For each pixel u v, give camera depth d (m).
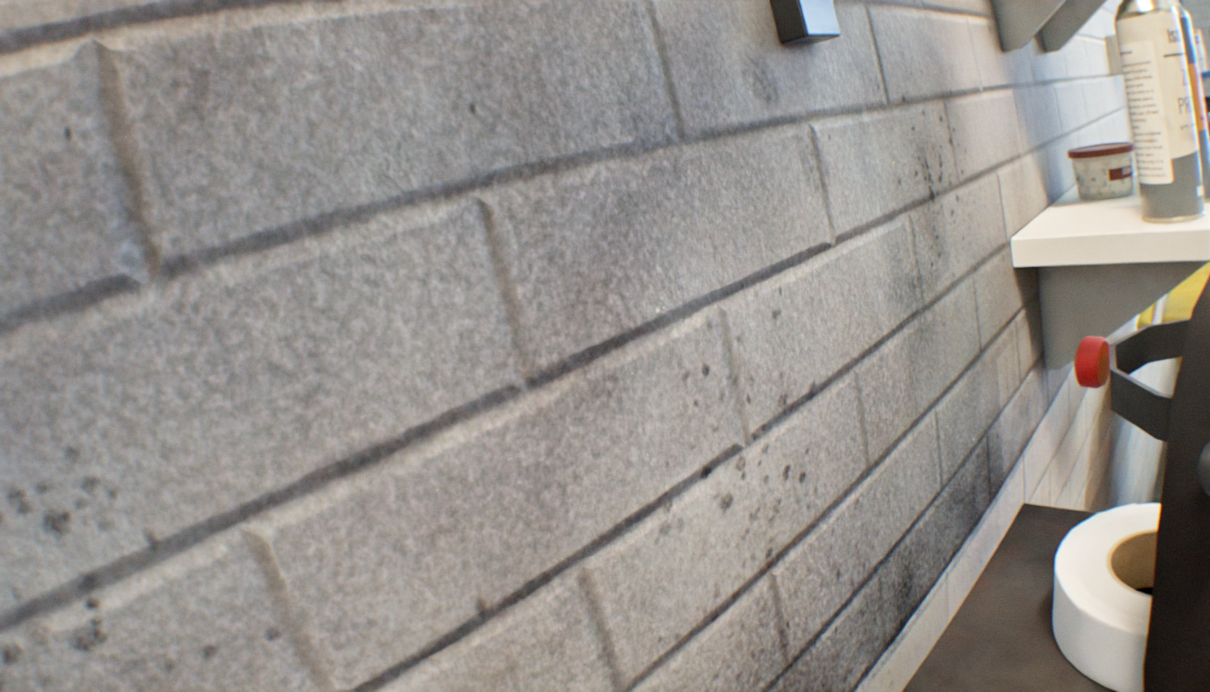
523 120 0.253
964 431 0.540
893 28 0.457
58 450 0.155
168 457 0.175
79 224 0.158
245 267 0.190
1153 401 0.306
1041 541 0.516
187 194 0.177
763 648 0.357
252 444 0.191
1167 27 0.464
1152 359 0.390
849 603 0.418
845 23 0.410
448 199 0.234
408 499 0.225
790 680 0.377
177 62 0.173
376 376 0.218
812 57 0.382
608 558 0.283
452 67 0.233
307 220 0.202
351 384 0.212
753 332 0.343
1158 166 0.509
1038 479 0.715
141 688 0.165
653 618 0.301
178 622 0.174
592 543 0.277
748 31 0.342
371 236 0.216
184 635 0.175
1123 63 0.513
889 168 0.443
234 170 0.186
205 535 0.181
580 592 0.273
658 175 0.299
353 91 0.210
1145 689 0.315
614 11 0.281
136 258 0.169
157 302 0.173
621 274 0.285
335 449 0.209
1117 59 1.159
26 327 0.149
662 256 0.301
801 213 0.371
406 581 0.224
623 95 0.285
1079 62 0.934
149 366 0.172
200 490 0.181
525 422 0.256
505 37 0.247
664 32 0.301
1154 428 0.307
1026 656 0.404
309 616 0.201
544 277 0.260
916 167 0.473
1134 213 0.588
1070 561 0.408
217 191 0.183
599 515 0.279
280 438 0.197
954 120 0.528
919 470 0.480
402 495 0.223
